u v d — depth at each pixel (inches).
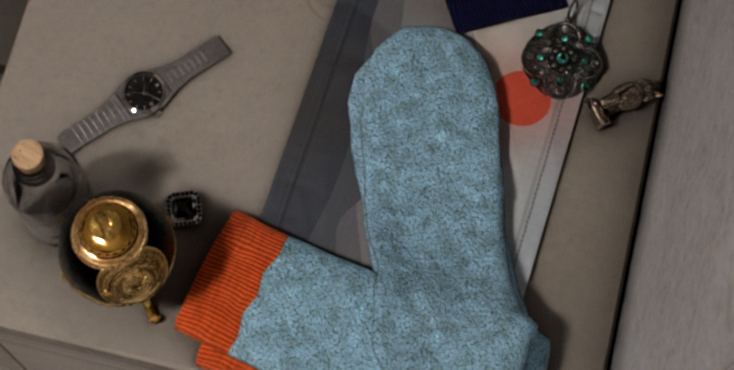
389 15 34.09
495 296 31.01
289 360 31.07
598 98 33.69
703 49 29.31
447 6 34.08
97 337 31.94
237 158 33.17
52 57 33.84
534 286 32.38
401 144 32.49
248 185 32.99
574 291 32.36
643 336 28.31
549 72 33.71
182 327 31.41
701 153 26.52
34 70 33.74
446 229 31.92
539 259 32.56
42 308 32.11
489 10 33.94
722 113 25.28
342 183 32.88
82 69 33.76
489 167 32.36
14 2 72.89
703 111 27.43
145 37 34.01
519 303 31.73
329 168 32.98
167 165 33.11
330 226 32.58
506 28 34.02
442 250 31.75
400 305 30.58
